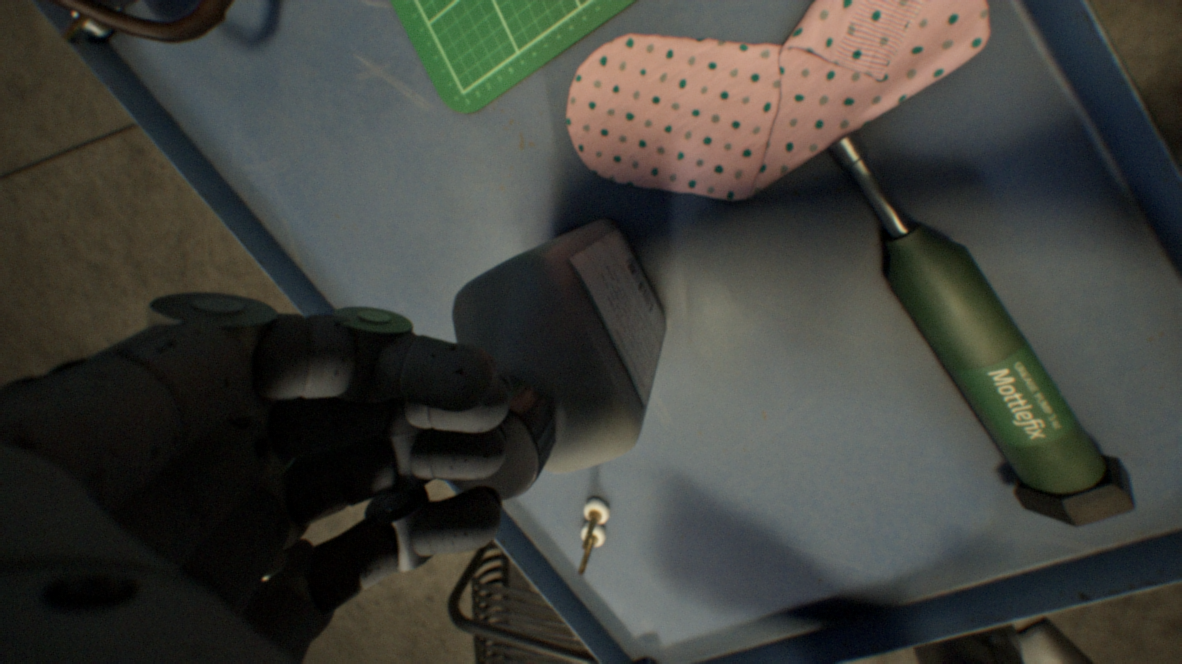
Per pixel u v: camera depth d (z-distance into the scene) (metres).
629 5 0.286
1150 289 0.268
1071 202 0.264
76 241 1.724
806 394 0.340
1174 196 0.232
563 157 0.329
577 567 0.458
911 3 0.249
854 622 0.391
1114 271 0.269
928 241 0.262
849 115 0.268
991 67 0.253
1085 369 0.289
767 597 0.411
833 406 0.338
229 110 0.386
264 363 0.073
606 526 0.431
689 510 0.401
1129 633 1.197
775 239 0.311
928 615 0.359
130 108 0.375
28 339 2.008
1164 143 0.221
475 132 0.339
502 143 0.336
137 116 0.376
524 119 0.327
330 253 0.408
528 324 0.172
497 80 0.320
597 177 0.327
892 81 0.259
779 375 0.341
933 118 0.267
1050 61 0.246
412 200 0.370
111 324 1.831
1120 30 0.835
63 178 1.633
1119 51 0.845
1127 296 0.272
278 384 0.075
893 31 0.255
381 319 0.089
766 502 0.379
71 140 1.565
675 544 0.417
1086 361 0.288
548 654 0.857
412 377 0.085
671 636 0.456
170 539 0.063
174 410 0.054
